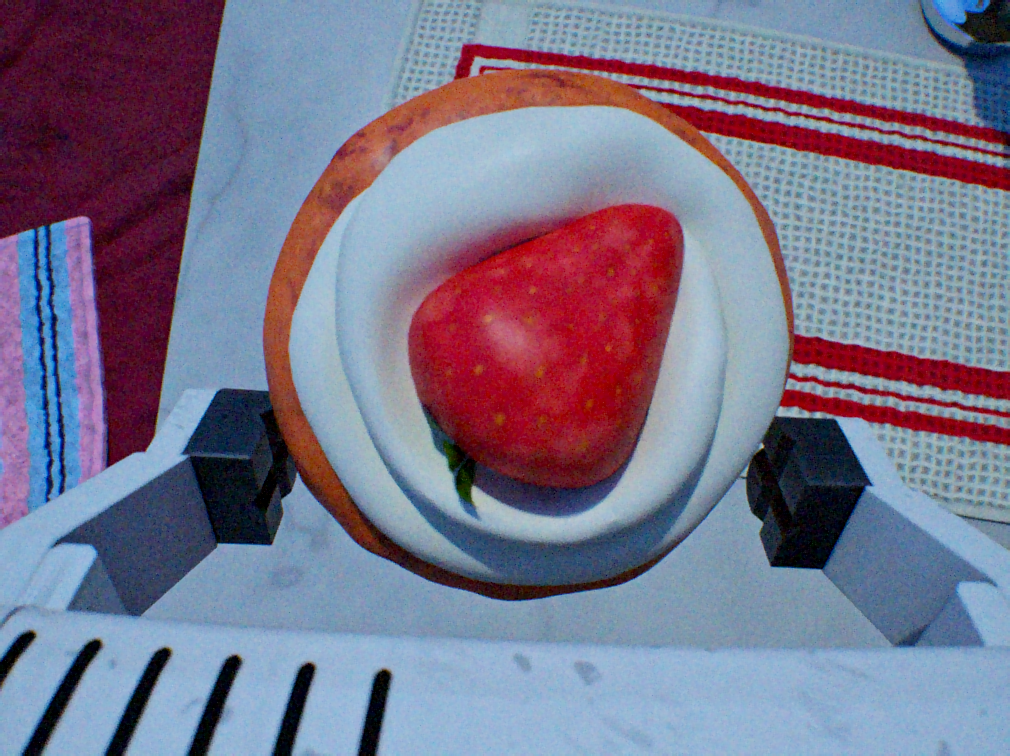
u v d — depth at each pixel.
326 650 0.058
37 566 0.072
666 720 0.054
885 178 0.428
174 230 0.457
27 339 0.444
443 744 0.052
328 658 0.058
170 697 0.053
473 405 0.064
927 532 0.083
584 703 0.055
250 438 0.093
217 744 0.050
